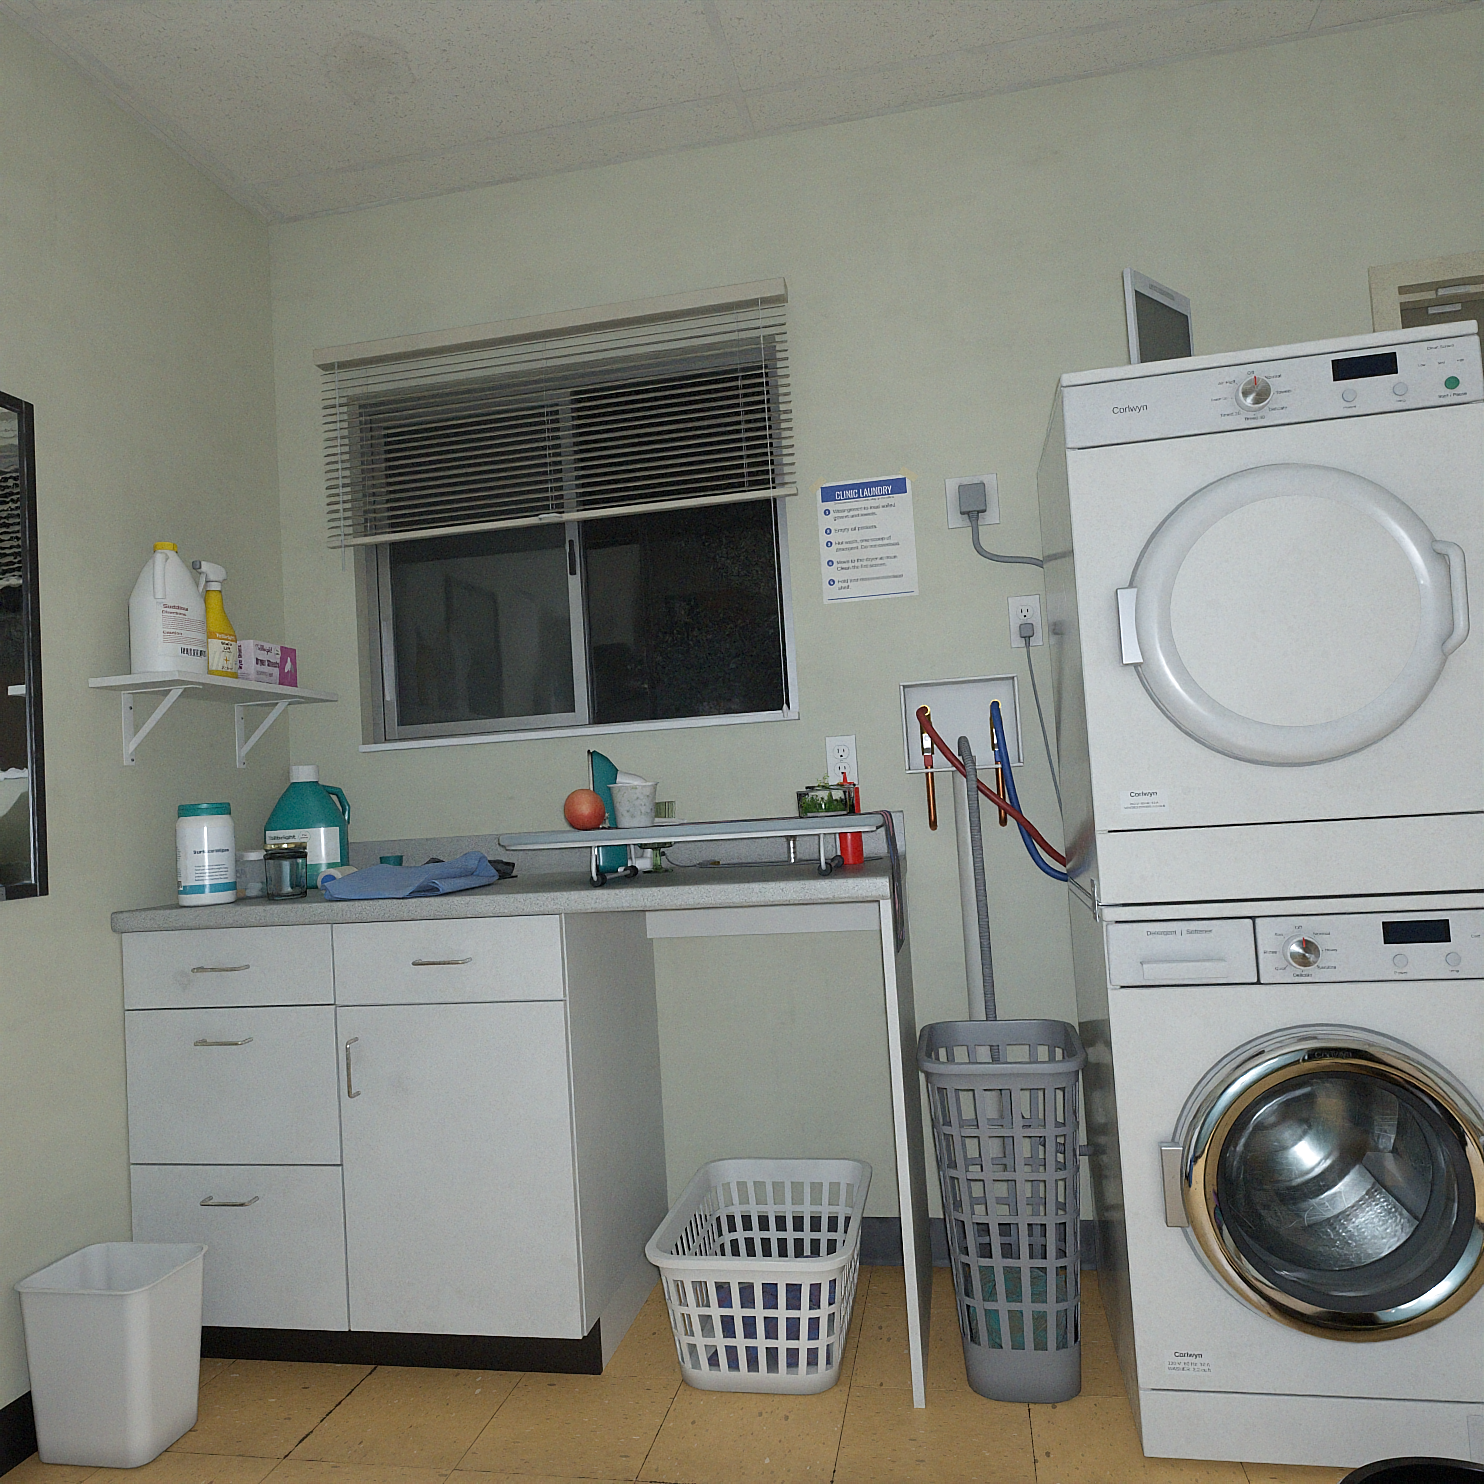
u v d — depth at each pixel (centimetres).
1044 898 242.9
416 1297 205.2
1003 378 248.8
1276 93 239.4
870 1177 231.4
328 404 282.3
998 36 232.3
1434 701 164.1
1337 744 162.5
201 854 221.7
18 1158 193.8
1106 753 173.1
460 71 232.9
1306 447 168.9
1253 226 239.4
